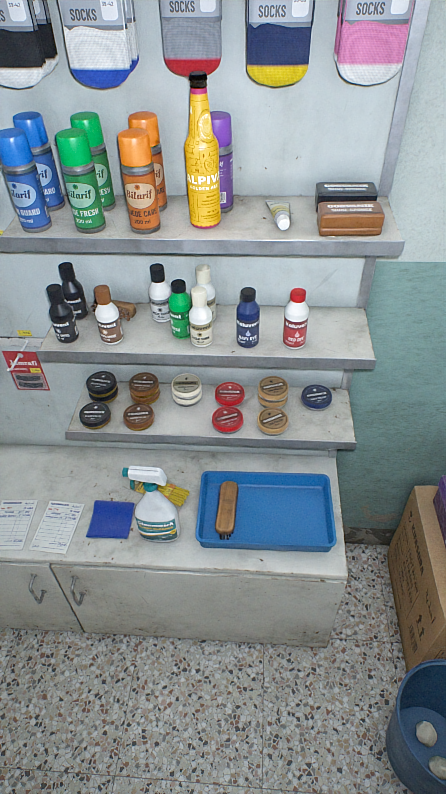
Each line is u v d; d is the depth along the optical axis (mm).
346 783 1412
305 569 1288
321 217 856
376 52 731
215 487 1463
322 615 1423
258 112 898
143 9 809
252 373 1323
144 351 1070
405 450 1522
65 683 1604
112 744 1488
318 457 1534
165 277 1142
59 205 975
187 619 1509
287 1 702
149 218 883
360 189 916
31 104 916
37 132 883
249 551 1326
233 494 1393
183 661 1637
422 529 1478
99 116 921
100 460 1549
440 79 865
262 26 723
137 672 1619
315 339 1082
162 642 1680
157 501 1242
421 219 1032
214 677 1603
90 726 1521
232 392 1303
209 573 1310
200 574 1309
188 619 1508
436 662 1349
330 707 1538
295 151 938
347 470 1608
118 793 1410
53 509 1430
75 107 914
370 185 926
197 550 1332
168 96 891
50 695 1582
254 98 883
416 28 799
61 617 1564
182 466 1524
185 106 900
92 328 1130
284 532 1357
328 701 1549
